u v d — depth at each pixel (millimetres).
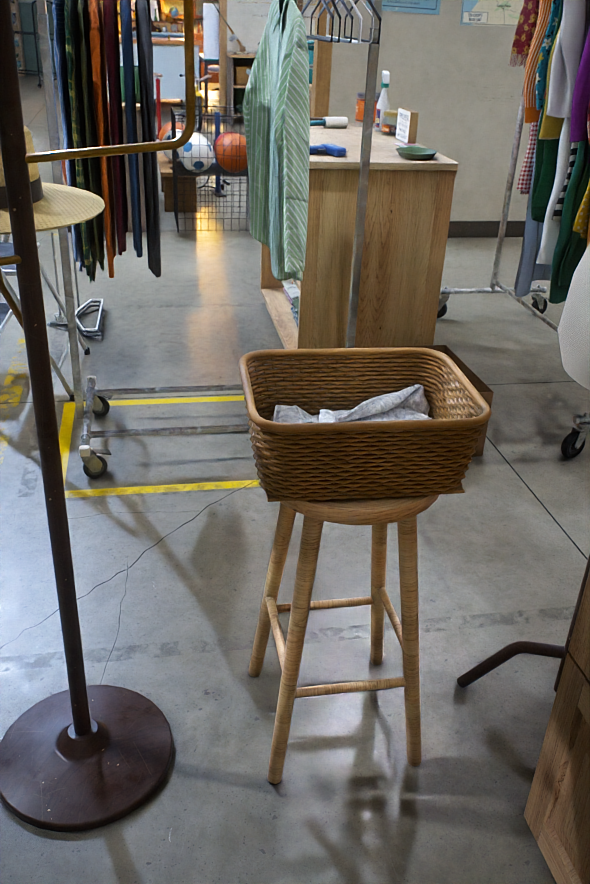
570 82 2740
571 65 2715
